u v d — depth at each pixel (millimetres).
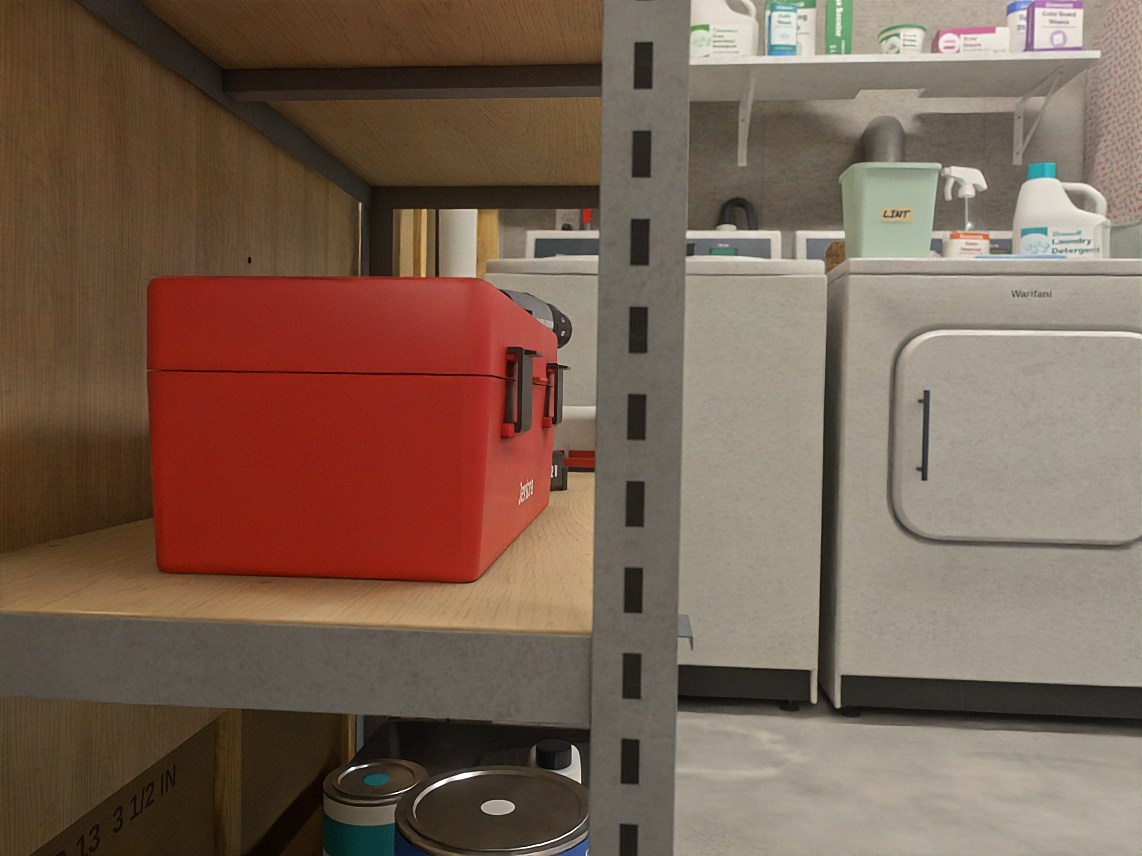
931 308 1735
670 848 397
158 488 512
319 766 1267
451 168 1219
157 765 841
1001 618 1738
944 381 1717
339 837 910
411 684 408
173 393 507
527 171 1229
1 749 606
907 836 1318
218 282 503
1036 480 1707
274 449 504
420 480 498
